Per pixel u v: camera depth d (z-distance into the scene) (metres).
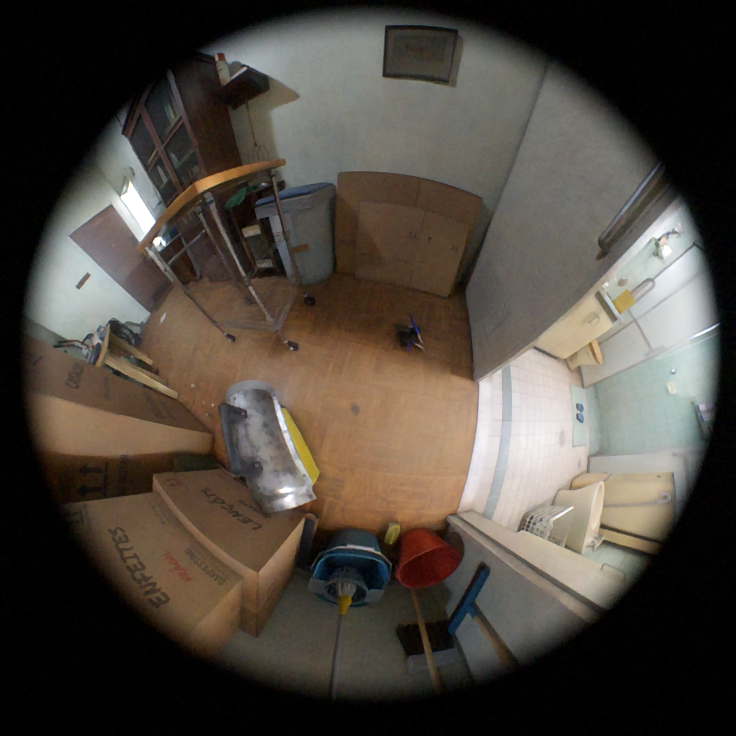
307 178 0.637
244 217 0.763
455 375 0.880
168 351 0.862
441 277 1.027
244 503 0.330
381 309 1.054
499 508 0.489
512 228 0.460
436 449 0.710
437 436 0.739
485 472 0.625
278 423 0.525
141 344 0.872
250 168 0.173
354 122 0.263
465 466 0.657
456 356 0.931
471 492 0.576
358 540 0.395
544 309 0.351
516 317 0.530
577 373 0.894
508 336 0.586
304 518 0.424
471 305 1.028
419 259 0.972
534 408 0.771
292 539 0.284
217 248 0.562
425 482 0.633
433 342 0.965
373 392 0.834
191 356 0.860
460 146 0.290
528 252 0.393
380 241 0.934
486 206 0.582
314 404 0.795
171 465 0.269
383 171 0.580
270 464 0.375
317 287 1.134
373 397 0.823
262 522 0.277
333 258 1.121
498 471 0.615
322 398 0.811
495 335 0.701
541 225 0.264
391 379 0.864
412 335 0.939
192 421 0.571
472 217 0.648
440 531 0.478
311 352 0.914
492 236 0.674
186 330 0.975
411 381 0.862
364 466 0.675
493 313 0.729
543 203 0.202
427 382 0.861
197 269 1.217
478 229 0.763
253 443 0.394
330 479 0.636
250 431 0.415
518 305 0.514
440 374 0.882
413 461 0.686
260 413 0.480
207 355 0.875
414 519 0.533
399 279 1.116
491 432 0.730
